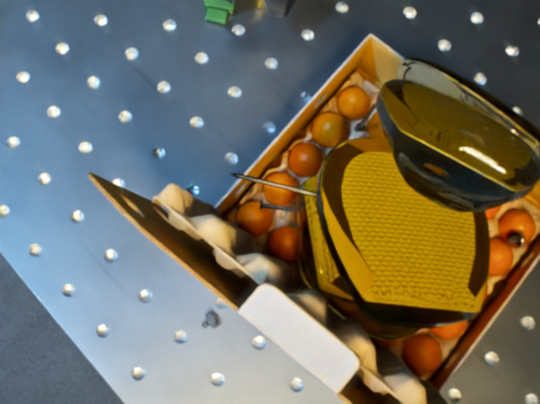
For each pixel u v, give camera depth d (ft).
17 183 2.835
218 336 2.675
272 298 1.664
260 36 3.023
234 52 3.001
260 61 2.990
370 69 2.928
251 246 2.325
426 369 2.499
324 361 1.649
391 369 1.861
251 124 2.912
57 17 3.040
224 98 2.943
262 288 1.667
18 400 4.853
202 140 2.891
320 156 2.703
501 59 3.003
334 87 2.871
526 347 2.670
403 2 3.074
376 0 3.076
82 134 2.894
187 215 1.859
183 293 2.719
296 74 2.975
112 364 2.643
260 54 2.999
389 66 2.827
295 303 1.648
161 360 2.649
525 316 2.702
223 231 1.815
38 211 2.804
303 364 1.674
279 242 2.591
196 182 2.842
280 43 3.014
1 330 4.984
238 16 3.048
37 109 2.923
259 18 3.046
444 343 2.571
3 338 4.968
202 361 2.649
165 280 2.732
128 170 2.853
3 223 2.789
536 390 2.626
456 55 3.006
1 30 3.021
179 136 2.895
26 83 2.955
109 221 2.795
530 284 2.737
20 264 2.745
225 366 2.644
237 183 2.594
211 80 2.965
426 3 3.074
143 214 2.007
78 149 2.876
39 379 4.893
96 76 2.966
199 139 2.892
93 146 2.880
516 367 2.649
